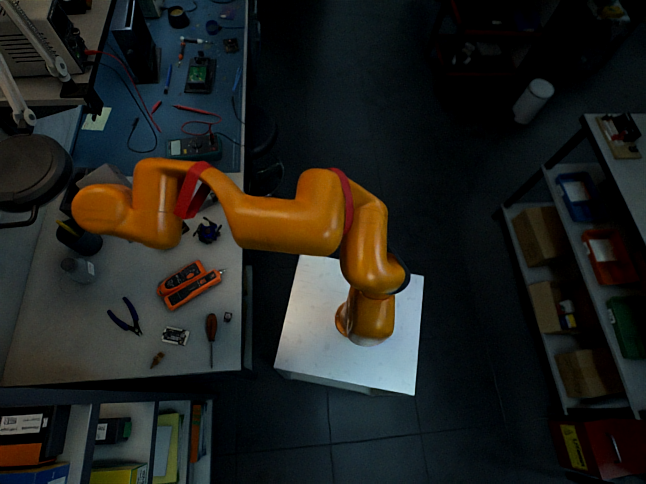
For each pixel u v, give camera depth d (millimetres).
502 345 1908
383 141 2416
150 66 1260
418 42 2869
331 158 2325
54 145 657
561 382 1704
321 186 541
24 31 689
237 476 1572
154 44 1317
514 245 2004
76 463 632
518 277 2080
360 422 1702
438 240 2139
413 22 2971
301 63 2664
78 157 1146
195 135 1217
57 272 990
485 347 1897
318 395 1738
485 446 1698
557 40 2307
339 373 1070
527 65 2479
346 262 592
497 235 2186
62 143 1165
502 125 2566
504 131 2544
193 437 1414
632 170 1338
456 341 1898
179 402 1270
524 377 1847
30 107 868
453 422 1732
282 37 2768
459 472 1645
